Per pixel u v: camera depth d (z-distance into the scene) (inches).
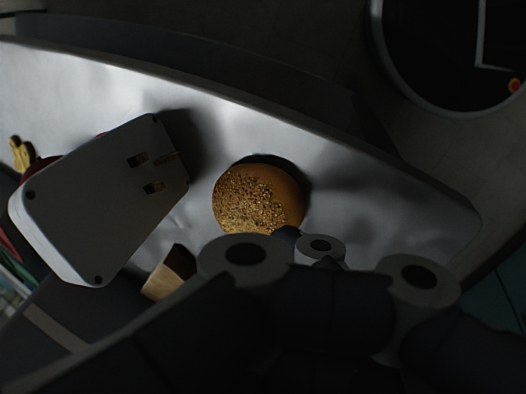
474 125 32.16
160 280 10.87
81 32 30.41
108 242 4.96
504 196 36.72
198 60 30.41
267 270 1.97
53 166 3.92
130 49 31.11
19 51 6.56
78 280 4.32
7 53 6.71
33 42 6.65
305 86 29.41
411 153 38.52
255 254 2.16
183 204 9.04
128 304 13.16
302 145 6.52
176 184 7.44
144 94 6.71
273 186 6.37
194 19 34.11
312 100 30.25
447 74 22.13
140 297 13.79
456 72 21.63
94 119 7.74
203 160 7.63
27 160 10.02
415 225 7.00
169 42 29.53
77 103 7.49
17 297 65.42
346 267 4.13
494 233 41.75
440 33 19.87
